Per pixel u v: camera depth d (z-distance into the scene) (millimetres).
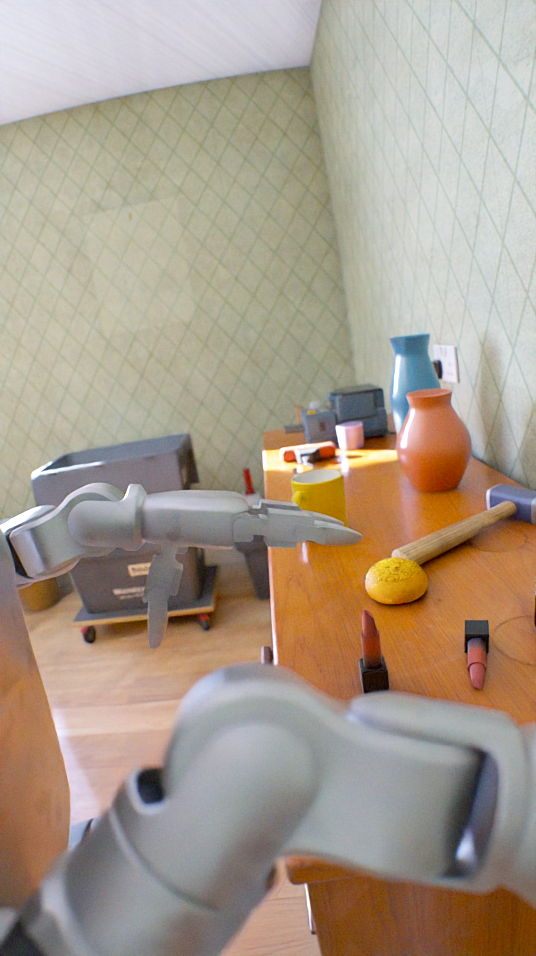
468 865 153
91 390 2473
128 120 2144
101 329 2399
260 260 2340
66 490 1897
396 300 1544
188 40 1768
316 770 135
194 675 1796
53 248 2287
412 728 147
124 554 1984
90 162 2189
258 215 2284
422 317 1328
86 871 131
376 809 133
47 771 263
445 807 134
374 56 1221
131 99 2118
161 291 2363
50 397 2474
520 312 803
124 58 1812
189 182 2233
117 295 2360
